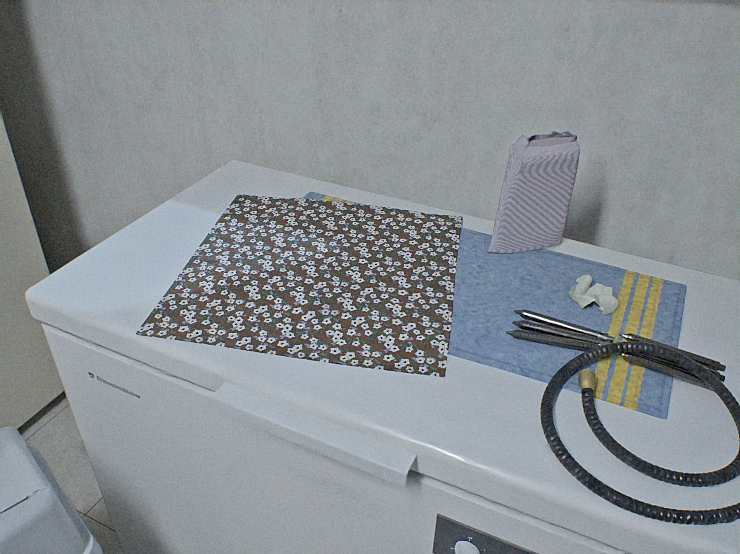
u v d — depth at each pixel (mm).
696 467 691
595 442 720
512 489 687
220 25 1373
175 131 1587
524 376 807
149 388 921
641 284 967
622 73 1070
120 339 881
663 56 1029
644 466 677
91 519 1595
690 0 972
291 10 1281
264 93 1412
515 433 730
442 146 1288
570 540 694
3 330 1650
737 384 798
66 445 1787
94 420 1052
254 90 1420
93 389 999
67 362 993
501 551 751
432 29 1176
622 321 892
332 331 872
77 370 991
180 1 1386
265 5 1301
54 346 985
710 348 854
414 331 867
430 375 805
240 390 806
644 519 639
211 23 1380
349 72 1295
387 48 1233
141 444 1020
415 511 789
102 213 1881
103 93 1630
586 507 656
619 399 770
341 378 801
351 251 1029
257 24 1332
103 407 1014
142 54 1508
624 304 925
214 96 1478
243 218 1120
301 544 956
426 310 906
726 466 677
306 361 825
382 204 1170
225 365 819
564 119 1153
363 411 756
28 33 1641
